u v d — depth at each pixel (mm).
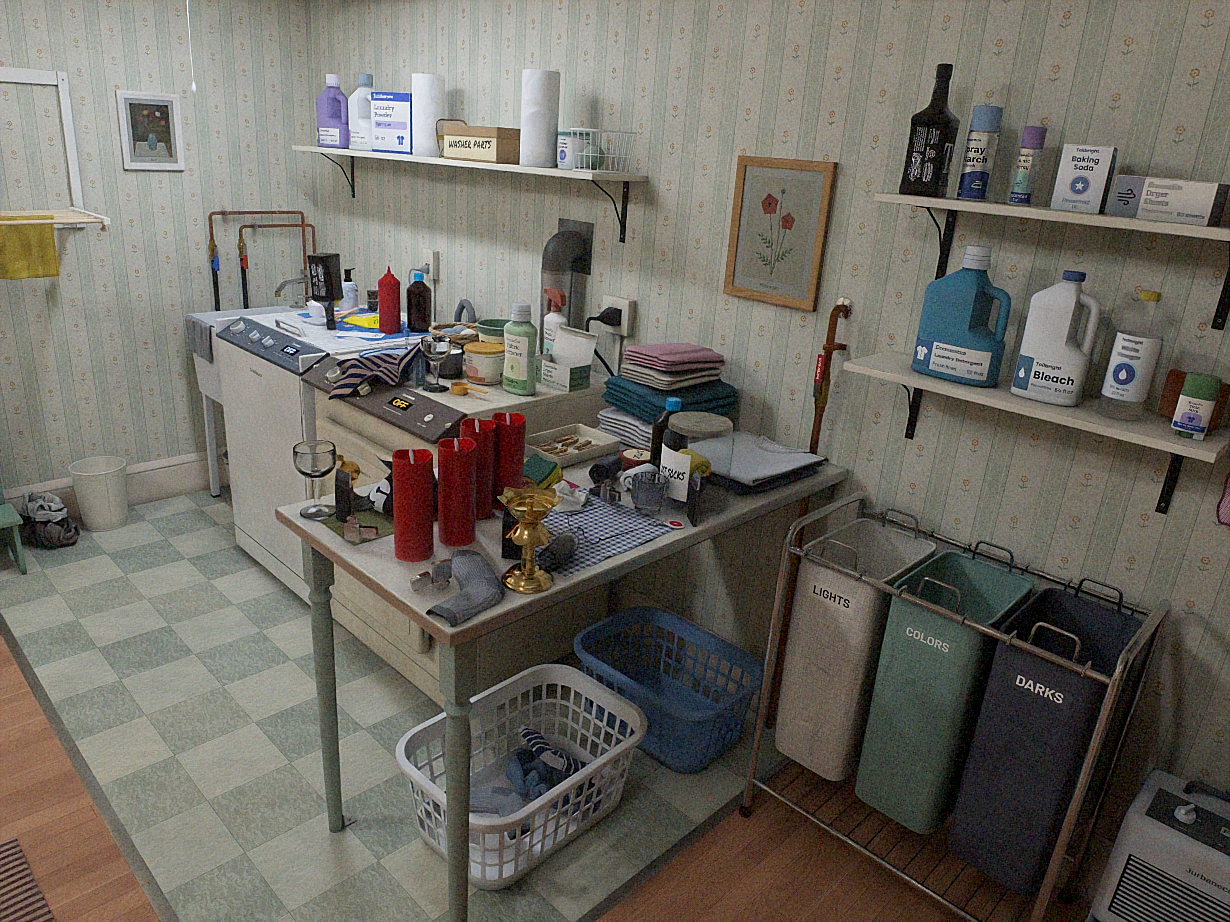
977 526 2063
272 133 3768
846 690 1974
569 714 2408
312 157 3930
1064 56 1723
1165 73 1607
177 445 3868
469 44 3021
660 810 2250
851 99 2067
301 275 4060
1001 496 2006
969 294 1781
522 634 2670
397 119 3166
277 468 2997
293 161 3872
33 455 3450
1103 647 1841
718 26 2288
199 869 1961
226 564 3343
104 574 3201
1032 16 1749
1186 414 1548
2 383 3297
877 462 2221
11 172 3119
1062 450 1887
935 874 2097
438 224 3369
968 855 1835
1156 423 1642
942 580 2062
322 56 3730
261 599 3115
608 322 2702
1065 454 1885
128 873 1933
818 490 2293
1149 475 1772
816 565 1962
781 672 2580
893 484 2201
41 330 3343
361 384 2469
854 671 1953
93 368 3521
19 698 2484
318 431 2661
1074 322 1689
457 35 3057
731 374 2499
